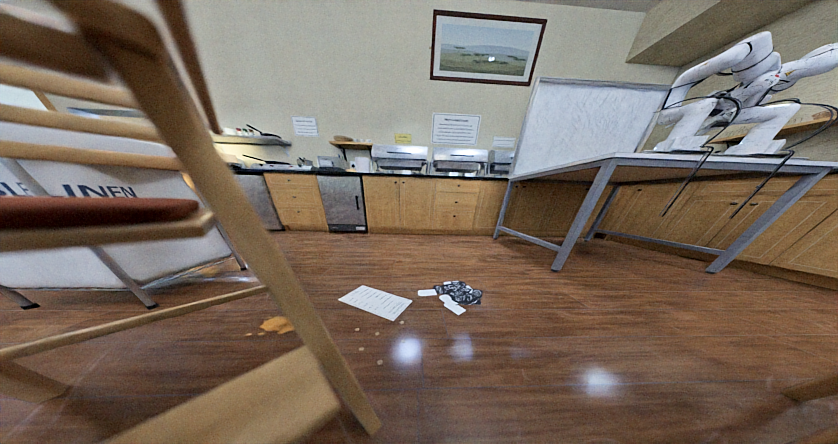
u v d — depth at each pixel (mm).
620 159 811
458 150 1861
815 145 1293
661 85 1390
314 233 2027
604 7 1723
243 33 1727
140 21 108
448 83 1967
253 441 148
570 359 505
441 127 2163
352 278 956
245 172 1873
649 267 1265
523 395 408
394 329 598
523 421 360
